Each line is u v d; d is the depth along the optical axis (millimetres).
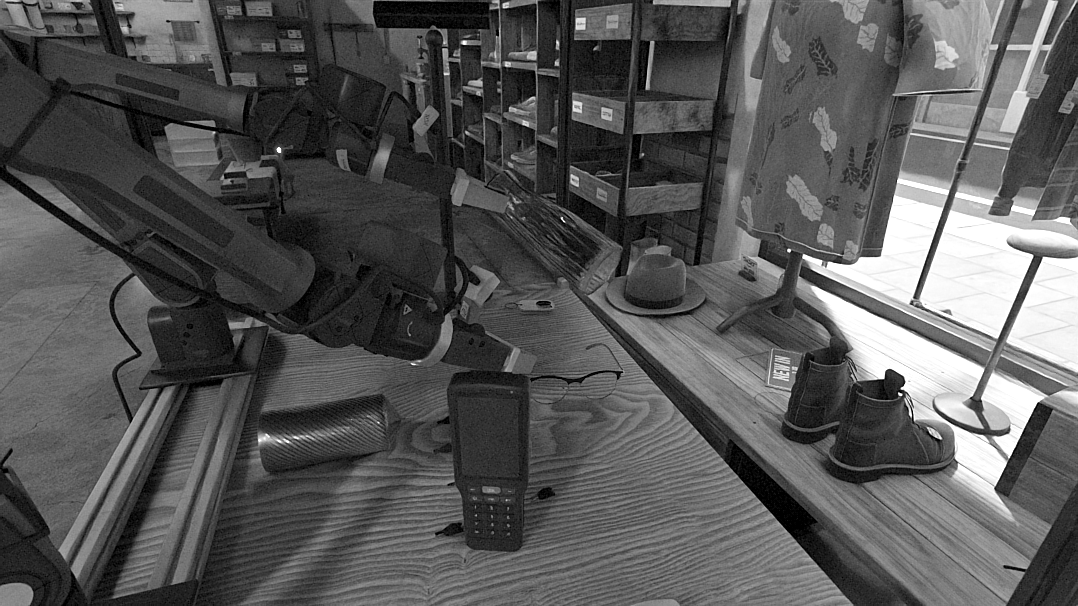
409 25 813
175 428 682
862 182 1162
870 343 1482
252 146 3677
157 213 322
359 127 673
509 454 468
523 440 460
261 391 756
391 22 807
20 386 2056
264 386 767
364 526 548
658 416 714
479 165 4810
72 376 2121
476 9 802
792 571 506
